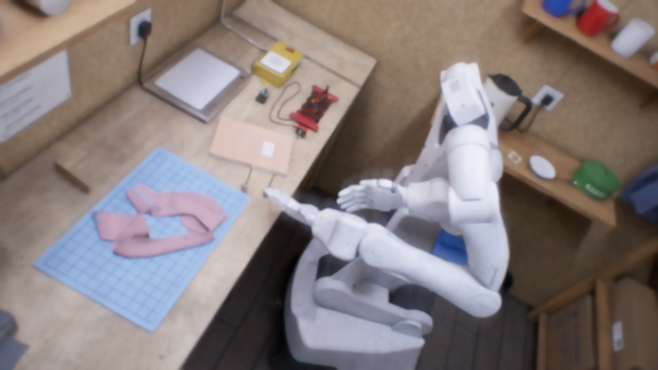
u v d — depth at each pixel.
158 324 1.009
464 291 1.108
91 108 1.280
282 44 1.715
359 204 1.240
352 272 1.633
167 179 1.244
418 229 1.349
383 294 1.915
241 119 1.480
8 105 0.984
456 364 2.243
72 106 1.196
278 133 1.476
